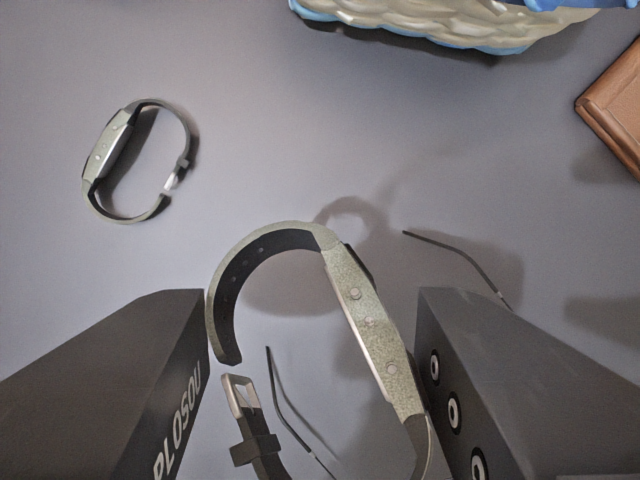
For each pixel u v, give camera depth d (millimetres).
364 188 297
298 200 295
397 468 304
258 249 136
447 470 306
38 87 283
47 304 288
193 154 290
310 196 295
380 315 105
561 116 303
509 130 301
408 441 304
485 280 280
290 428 275
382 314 105
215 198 292
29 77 283
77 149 286
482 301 117
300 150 294
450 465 97
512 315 110
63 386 83
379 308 105
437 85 298
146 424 78
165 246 291
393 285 300
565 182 305
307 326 298
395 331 103
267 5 290
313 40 292
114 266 289
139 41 286
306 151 294
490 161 301
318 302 298
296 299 297
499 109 300
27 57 282
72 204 287
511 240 304
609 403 79
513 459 67
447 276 302
